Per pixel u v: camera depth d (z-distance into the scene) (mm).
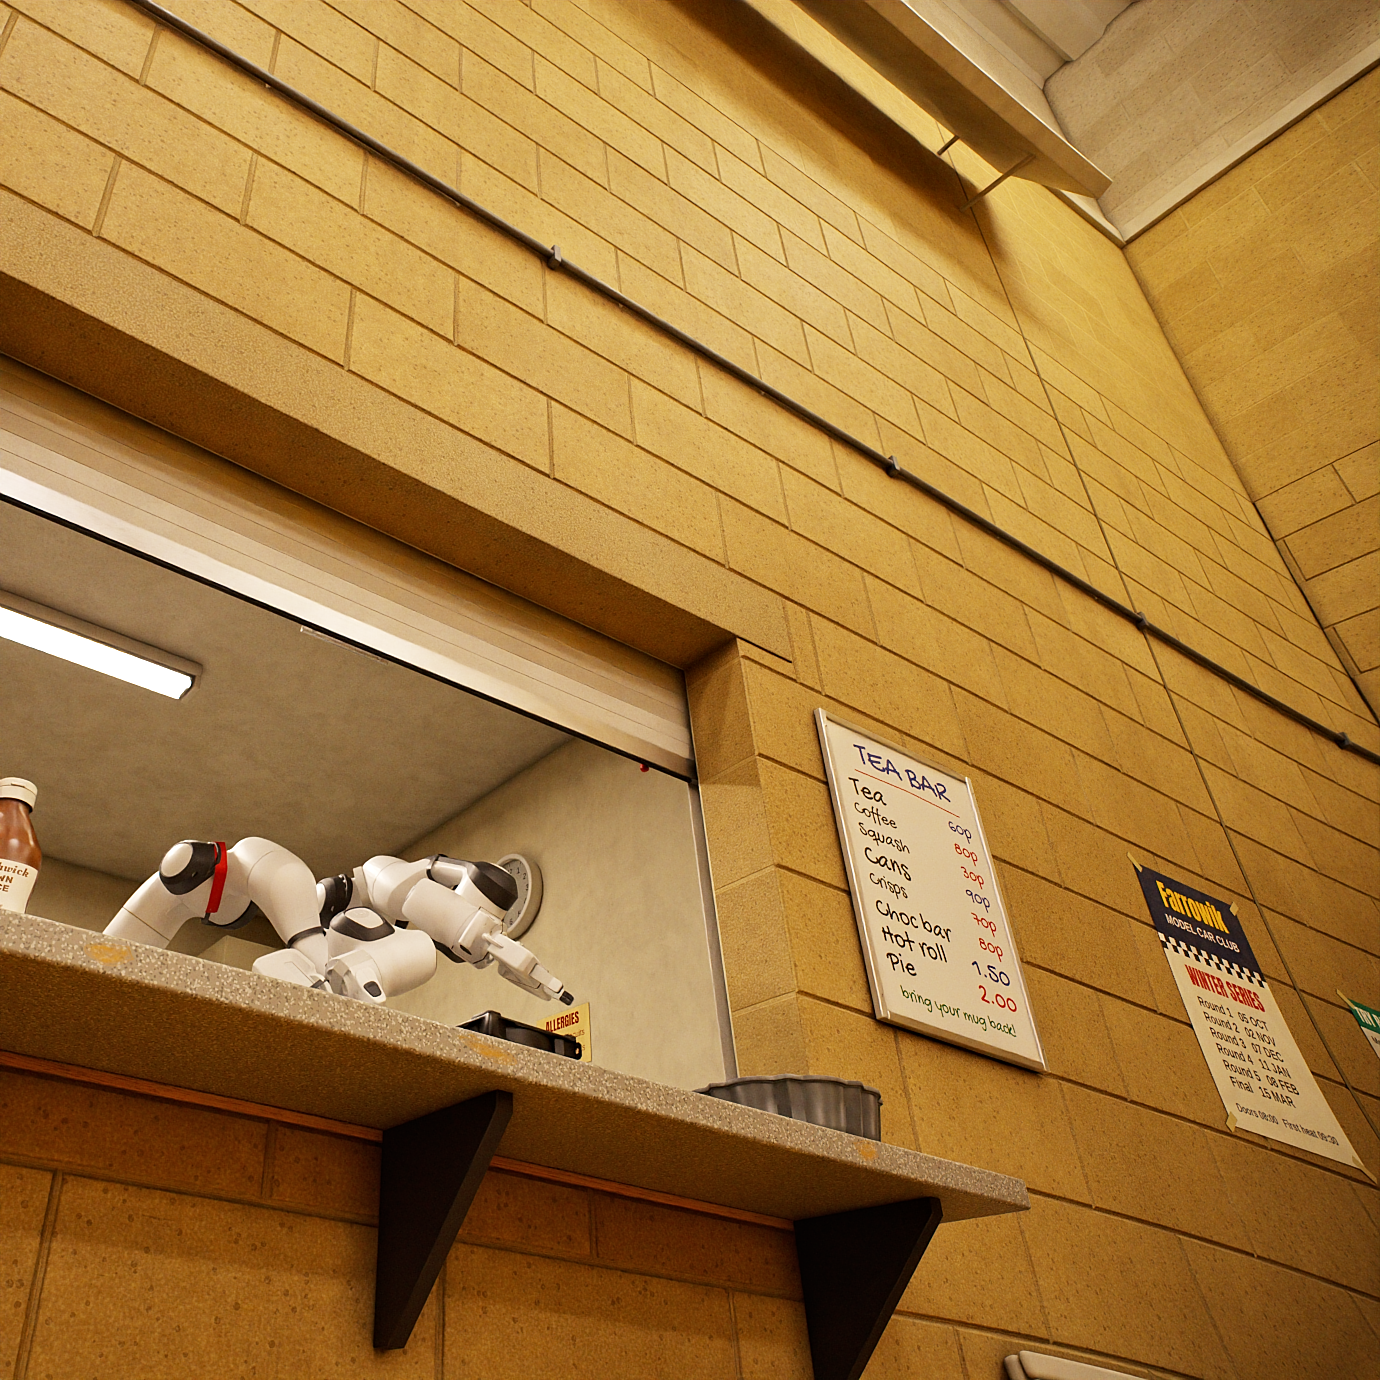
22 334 1754
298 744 3522
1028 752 2683
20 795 1185
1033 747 2709
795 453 2765
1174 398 4986
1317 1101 2608
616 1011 2864
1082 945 2405
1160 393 4901
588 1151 1372
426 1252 1199
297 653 3132
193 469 1909
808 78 4298
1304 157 5244
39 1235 1106
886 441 3090
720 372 2754
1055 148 4253
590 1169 1443
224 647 3127
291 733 3471
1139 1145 2171
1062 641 3094
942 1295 1712
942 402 3453
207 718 3426
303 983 1731
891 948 2021
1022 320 4314
